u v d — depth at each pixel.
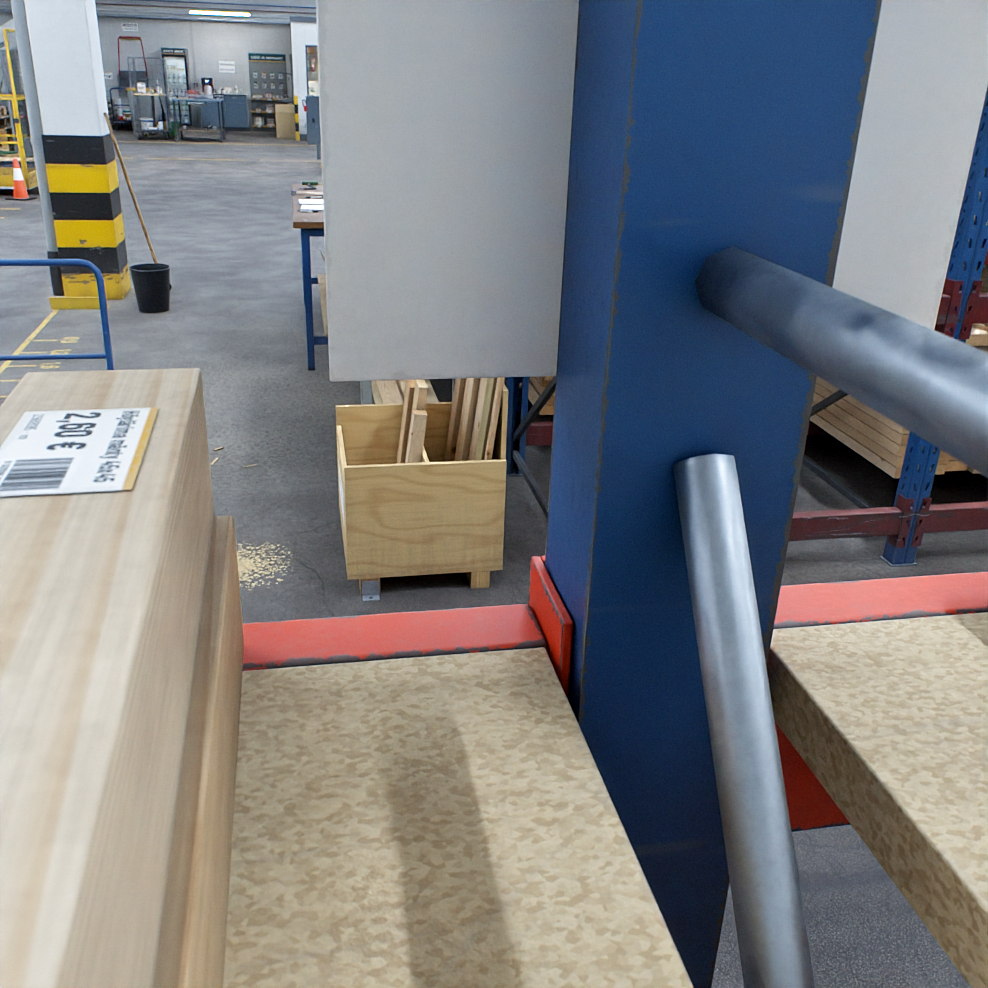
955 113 0.295
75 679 0.132
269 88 25.649
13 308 7.176
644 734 0.304
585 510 0.278
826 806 0.338
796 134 0.237
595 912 0.211
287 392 5.573
